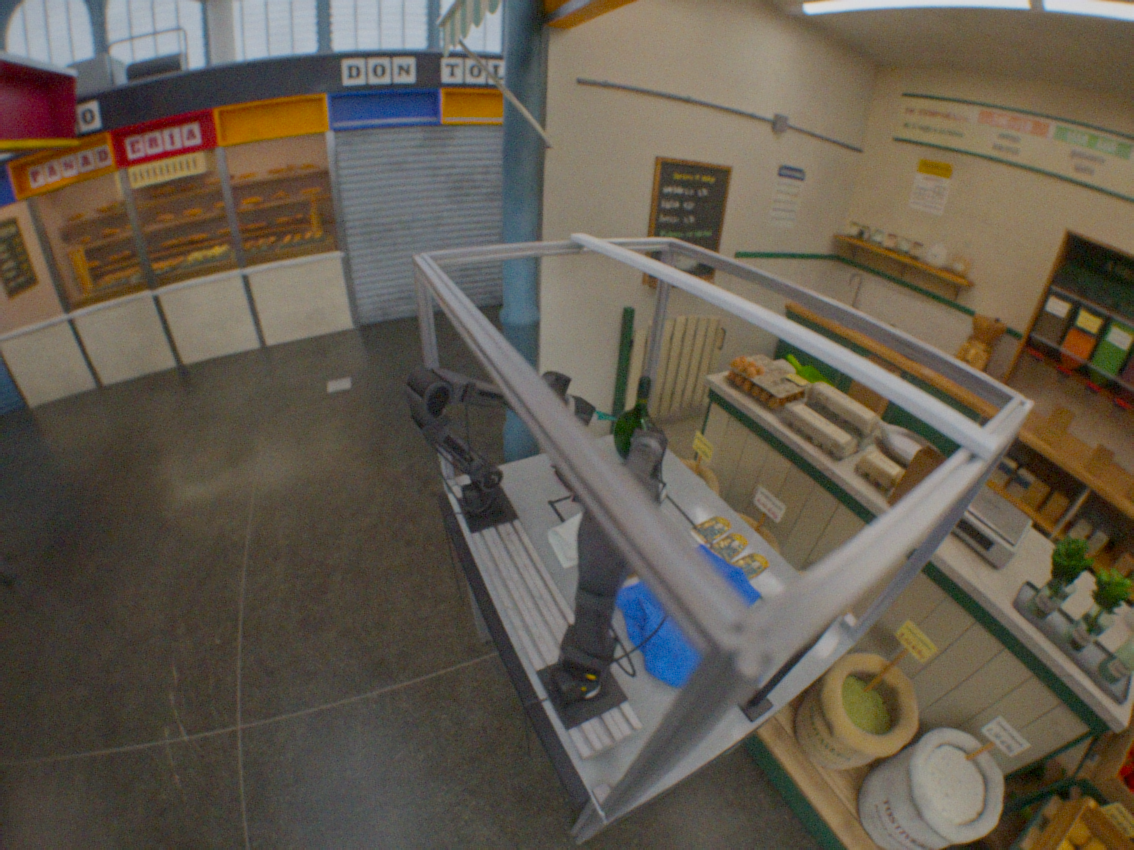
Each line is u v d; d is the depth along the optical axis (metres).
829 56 2.041
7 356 2.527
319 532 2.135
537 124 1.625
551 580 0.923
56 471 2.203
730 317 2.892
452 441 0.875
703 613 0.218
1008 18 0.976
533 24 1.406
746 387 1.718
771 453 1.654
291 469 2.528
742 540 1.084
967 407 2.012
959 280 2.123
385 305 4.514
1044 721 0.727
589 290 2.293
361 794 1.148
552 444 0.367
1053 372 1.816
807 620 0.212
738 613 0.218
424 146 3.792
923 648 1.014
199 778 1.041
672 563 0.247
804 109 2.201
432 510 2.346
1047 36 0.941
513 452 2.634
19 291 2.731
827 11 1.609
